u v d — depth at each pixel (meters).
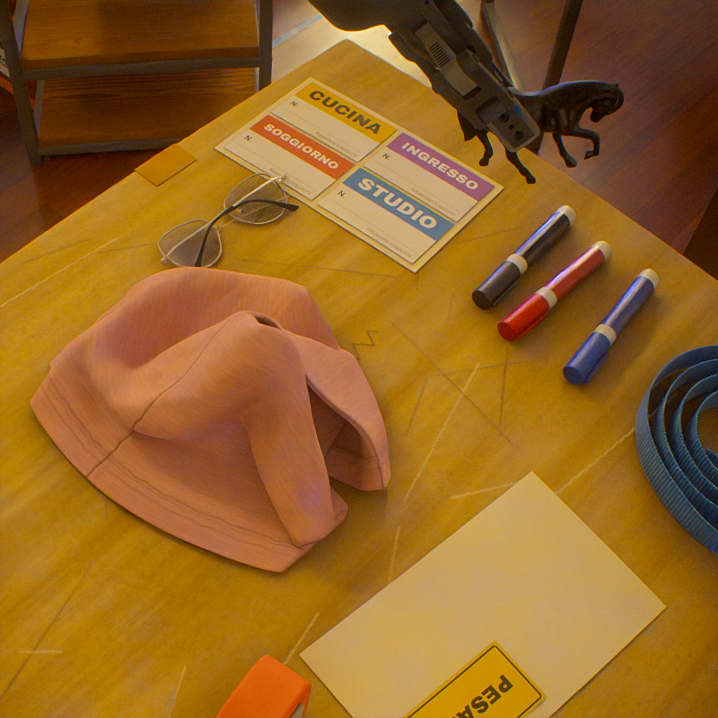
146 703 0.630
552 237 0.783
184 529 0.679
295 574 0.668
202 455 0.704
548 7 2.130
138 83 1.912
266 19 1.616
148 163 0.845
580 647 0.639
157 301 0.735
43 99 1.898
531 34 2.079
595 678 0.630
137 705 0.629
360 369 0.720
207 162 0.845
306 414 0.630
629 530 0.678
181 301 0.747
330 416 0.702
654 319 0.763
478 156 0.846
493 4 2.091
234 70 1.924
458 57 0.449
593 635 0.643
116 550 0.679
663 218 1.818
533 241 0.777
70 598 0.663
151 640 0.649
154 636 0.650
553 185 0.830
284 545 0.671
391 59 2.032
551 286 0.756
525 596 0.656
